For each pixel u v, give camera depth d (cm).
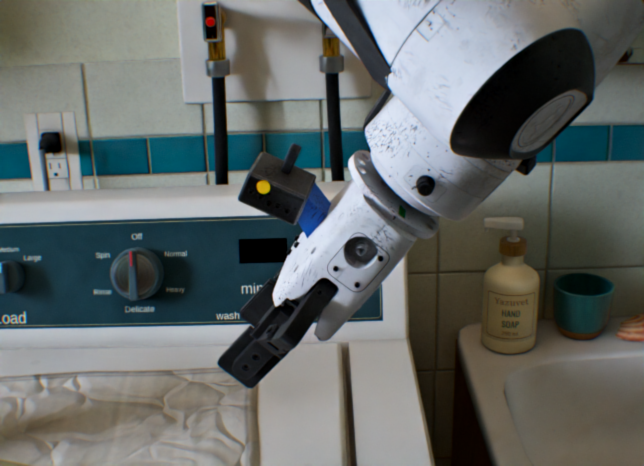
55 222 100.7
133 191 103.9
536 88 40.9
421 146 52.0
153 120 113.0
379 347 99.0
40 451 79.5
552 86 41.2
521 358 111.9
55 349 99.3
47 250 100.8
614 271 120.3
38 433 82.5
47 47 110.1
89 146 114.2
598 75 49.8
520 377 110.0
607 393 113.0
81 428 83.3
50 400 88.3
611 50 48.4
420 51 41.9
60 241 100.8
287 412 85.4
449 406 127.7
